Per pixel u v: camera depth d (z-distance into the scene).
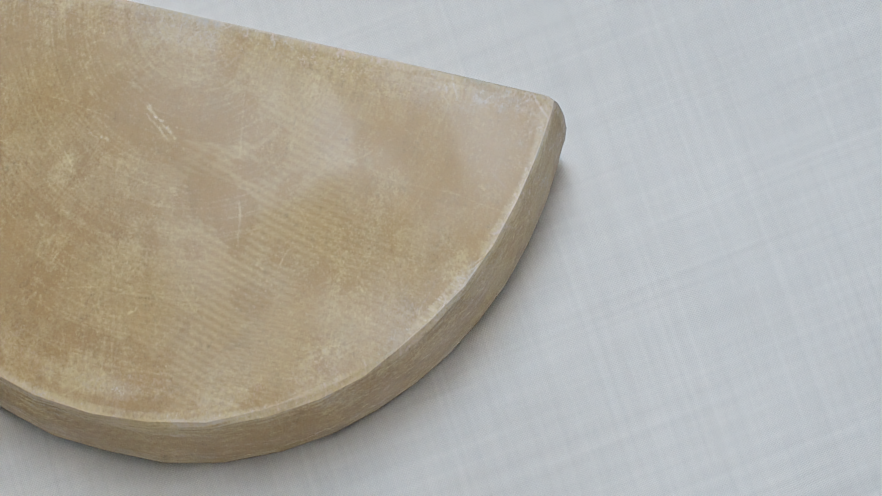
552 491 0.444
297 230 0.430
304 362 0.424
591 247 0.456
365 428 0.449
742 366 0.449
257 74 0.437
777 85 0.463
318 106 0.435
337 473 0.446
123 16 0.442
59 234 0.433
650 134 0.462
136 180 0.434
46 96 0.439
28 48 0.442
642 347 0.451
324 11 0.471
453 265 0.427
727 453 0.444
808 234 0.455
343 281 0.427
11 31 0.443
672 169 0.460
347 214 0.430
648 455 0.445
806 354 0.449
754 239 0.455
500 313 0.453
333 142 0.433
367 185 0.431
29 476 0.449
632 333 0.451
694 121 0.462
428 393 0.450
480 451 0.446
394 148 0.433
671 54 0.466
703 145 0.461
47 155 0.436
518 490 0.444
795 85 0.463
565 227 0.457
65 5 0.443
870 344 0.449
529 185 0.431
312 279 0.428
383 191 0.431
